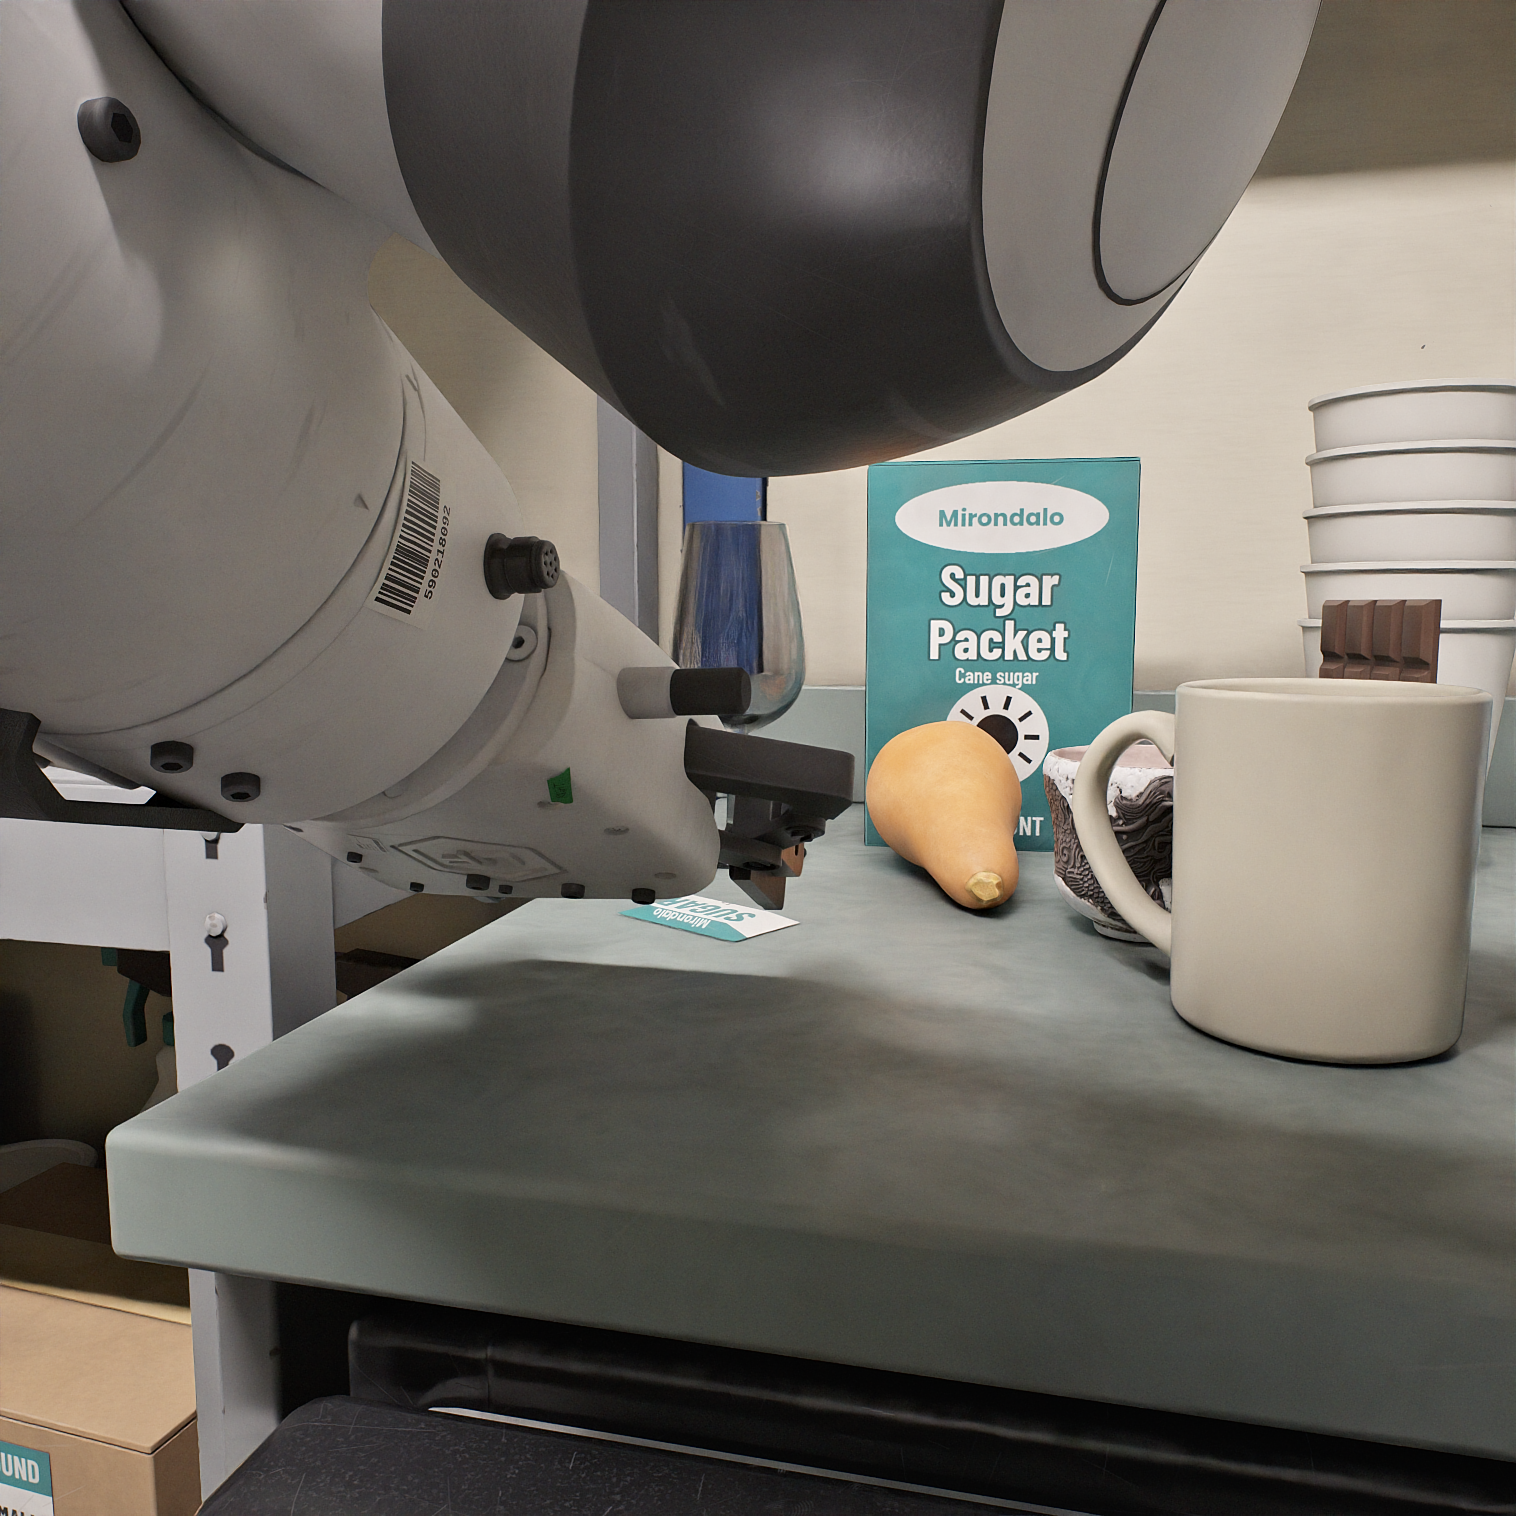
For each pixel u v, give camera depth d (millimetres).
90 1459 536
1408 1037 321
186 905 416
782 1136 283
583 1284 260
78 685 173
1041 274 108
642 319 108
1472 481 510
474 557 210
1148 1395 234
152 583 164
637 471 739
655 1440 282
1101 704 593
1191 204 115
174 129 144
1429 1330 221
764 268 102
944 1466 266
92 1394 559
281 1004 419
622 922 472
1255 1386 229
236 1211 279
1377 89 663
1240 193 127
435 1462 255
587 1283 260
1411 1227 241
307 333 174
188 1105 300
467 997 383
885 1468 270
